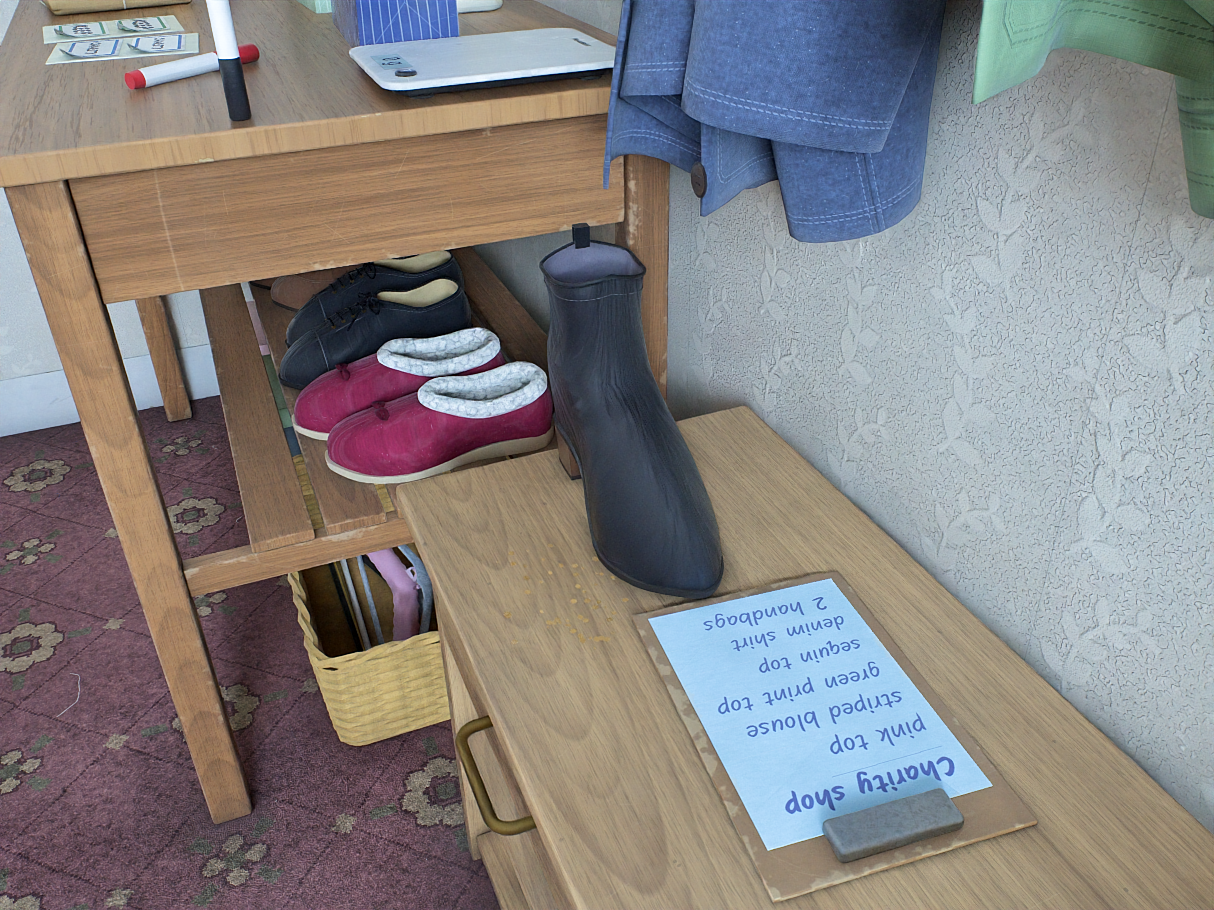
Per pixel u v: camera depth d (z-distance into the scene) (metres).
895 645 0.700
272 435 1.182
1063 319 0.627
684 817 0.590
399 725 1.242
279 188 0.858
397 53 0.932
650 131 0.794
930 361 0.754
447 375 1.187
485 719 0.756
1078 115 0.583
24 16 1.244
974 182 0.672
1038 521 0.686
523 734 0.644
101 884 1.089
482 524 0.832
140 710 1.298
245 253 0.873
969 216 0.683
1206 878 0.551
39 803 1.179
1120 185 0.567
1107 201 0.577
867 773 0.608
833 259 0.842
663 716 0.655
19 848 1.129
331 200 0.879
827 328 0.873
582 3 1.209
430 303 1.349
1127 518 0.614
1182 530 0.579
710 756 0.622
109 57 1.024
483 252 1.891
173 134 0.782
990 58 0.383
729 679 0.675
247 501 1.070
